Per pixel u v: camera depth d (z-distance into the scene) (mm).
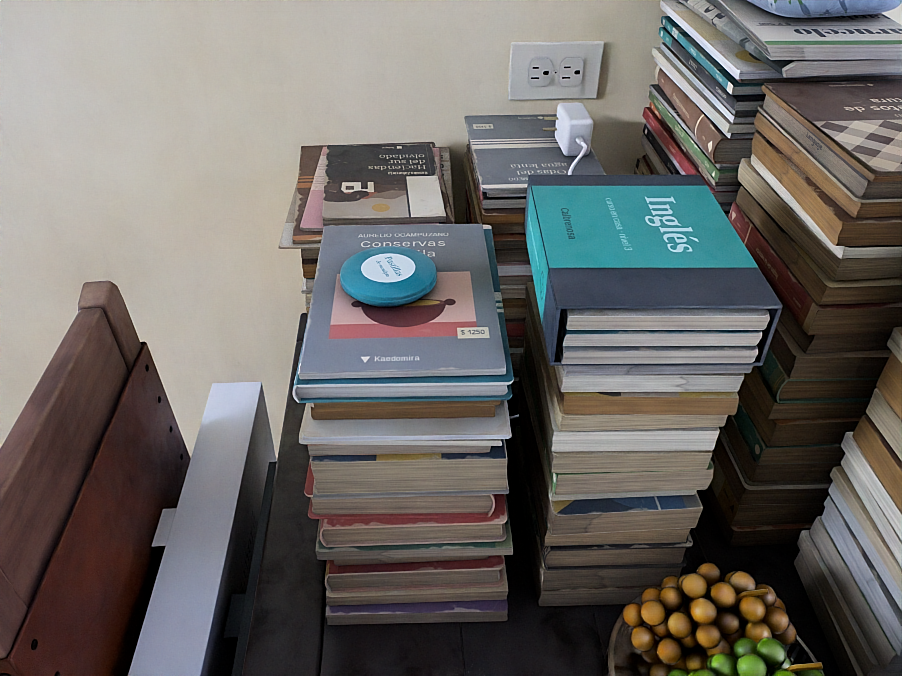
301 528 797
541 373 644
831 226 572
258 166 989
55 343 1141
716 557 774
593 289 514
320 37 896
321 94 937
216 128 955
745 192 719
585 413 568
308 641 696
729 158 748
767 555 777
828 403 667
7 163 967
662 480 620
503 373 545
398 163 879
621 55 932
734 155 747
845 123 594
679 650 619
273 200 1020
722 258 547
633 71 945
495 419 582
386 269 614
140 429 809
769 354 676
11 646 560
